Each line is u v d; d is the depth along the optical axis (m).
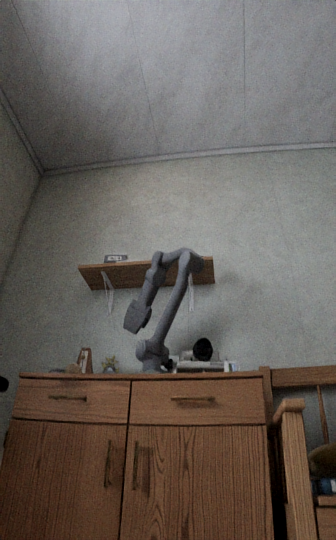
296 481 0.713
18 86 1.962
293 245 1.793
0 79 1.921
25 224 2.238
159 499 0.872
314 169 2.096
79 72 1.895
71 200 2.292
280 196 2.006
